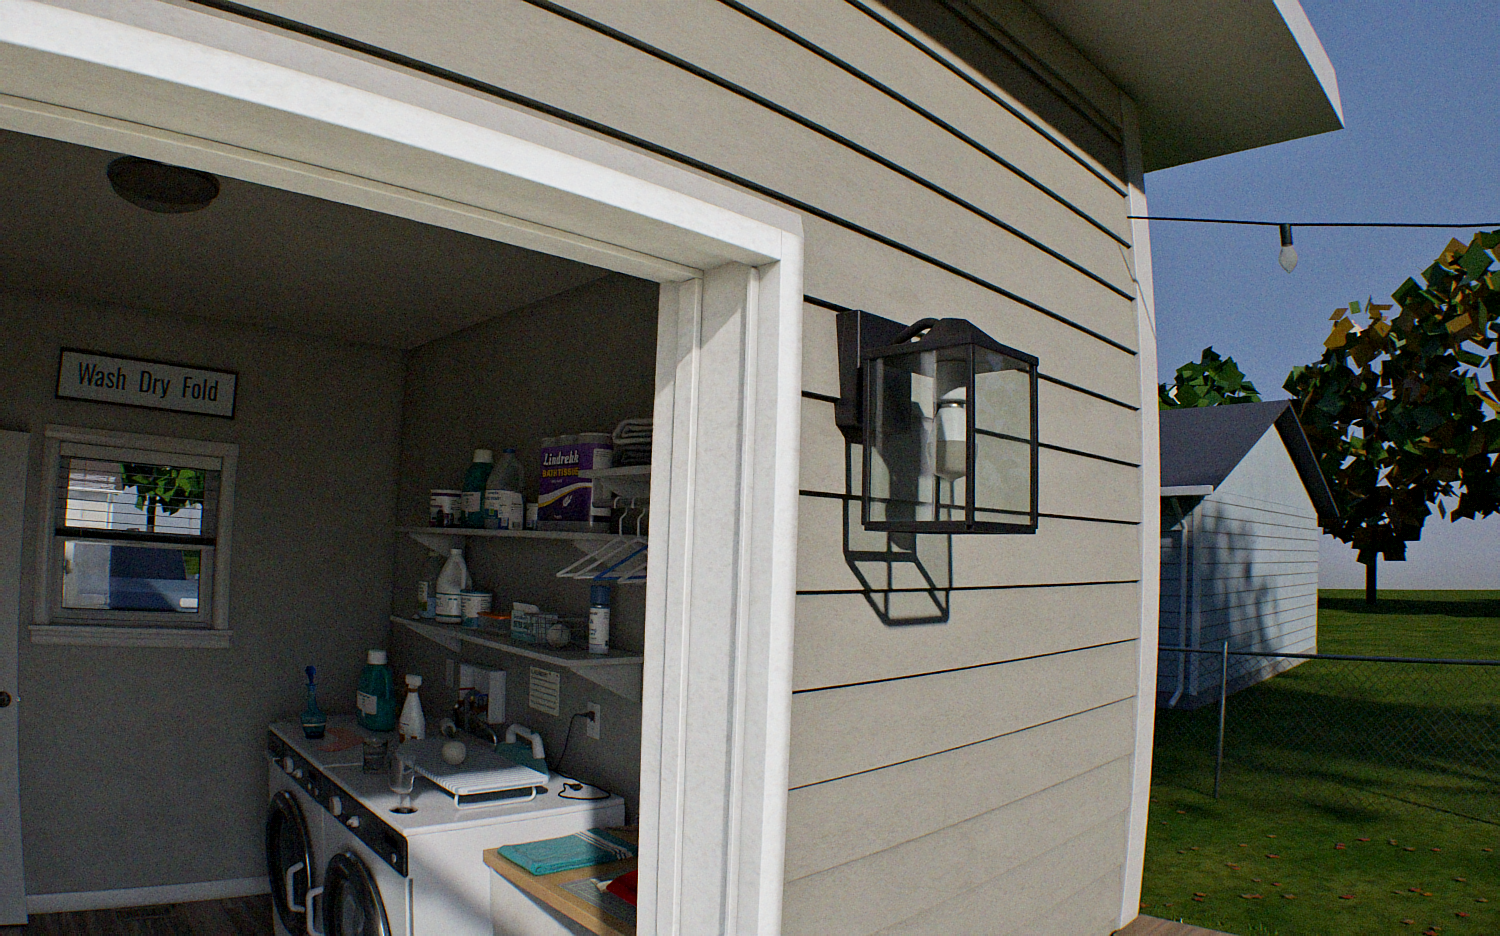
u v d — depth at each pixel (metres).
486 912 2.250
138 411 3.500
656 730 1.047
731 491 0.991
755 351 0.971
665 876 0.993
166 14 0.583
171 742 3.486
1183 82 1.747
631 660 2.642
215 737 3.621
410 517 4.161
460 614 3.320
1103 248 1.674
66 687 3.207
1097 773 1.556
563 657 2.548
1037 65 1.554
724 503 0.998
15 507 3.017
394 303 3.501
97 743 3.269
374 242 2.749
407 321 3.800
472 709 3.313
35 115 0.595
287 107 0.613
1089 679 1.528
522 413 3.429
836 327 1.107
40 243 2.639
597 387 3.057
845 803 1.072
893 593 1.157
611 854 2.229
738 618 0.937
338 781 2.509
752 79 1.028
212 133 0.680
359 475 4.188
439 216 0.864
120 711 3.351
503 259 2.927
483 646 3.502
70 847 3.131
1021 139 1.477
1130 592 1.671
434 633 3.564
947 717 1.220
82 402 3.337
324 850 2.601
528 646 2.766
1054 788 1.440
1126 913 1.625
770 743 0.908
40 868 3.032
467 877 2.225
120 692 3.360
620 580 2.084
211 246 2.752
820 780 1.034
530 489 3.328
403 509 4.235
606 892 1.995
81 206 2.329
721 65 0.995
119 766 3.320
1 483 2.986
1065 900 1.470
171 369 3.595
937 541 1.222
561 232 0.933
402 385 4.364
